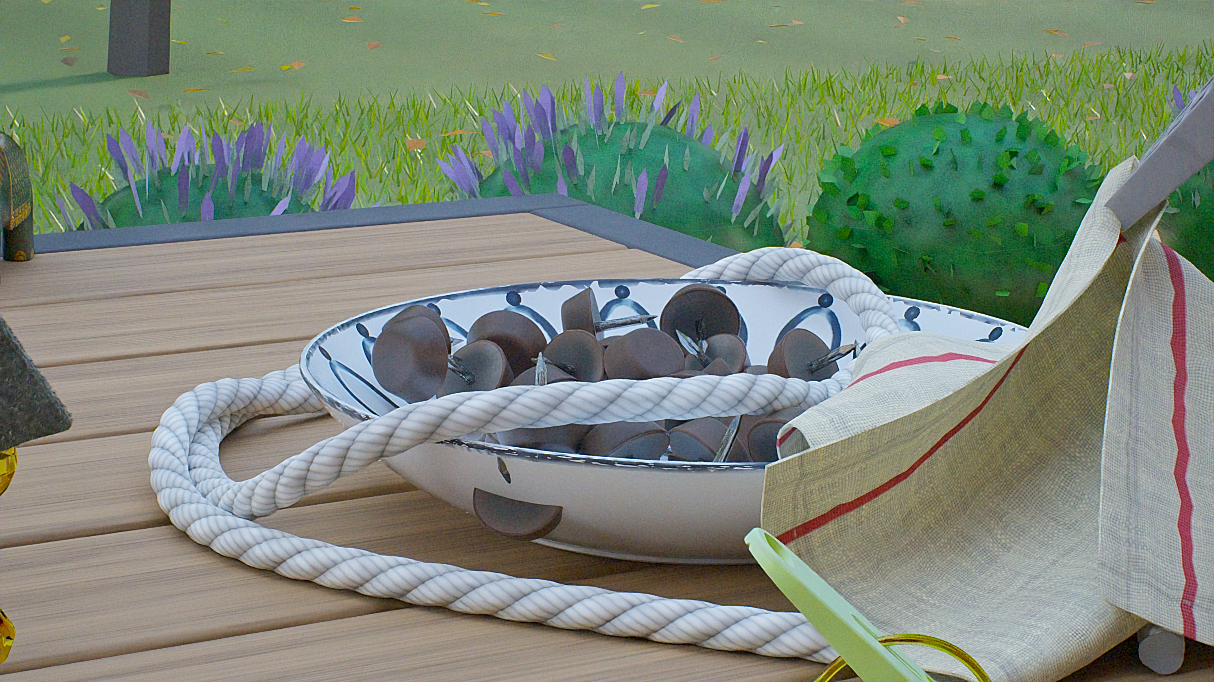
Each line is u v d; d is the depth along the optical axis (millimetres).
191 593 679
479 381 790
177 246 1109
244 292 1024
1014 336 807
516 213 1203
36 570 695
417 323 773
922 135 2565
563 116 2445
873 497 643
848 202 2557
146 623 656
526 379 780
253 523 702
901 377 683
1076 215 2537
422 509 754
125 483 772
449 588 663
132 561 703
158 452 752
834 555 642
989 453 671
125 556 707
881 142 2587
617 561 711
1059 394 682
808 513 632
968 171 2516
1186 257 2805
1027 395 679
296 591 682
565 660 636
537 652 641
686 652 643
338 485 774
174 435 761
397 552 715
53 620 657
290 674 623
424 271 1068
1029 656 610
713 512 668
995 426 672
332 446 677
